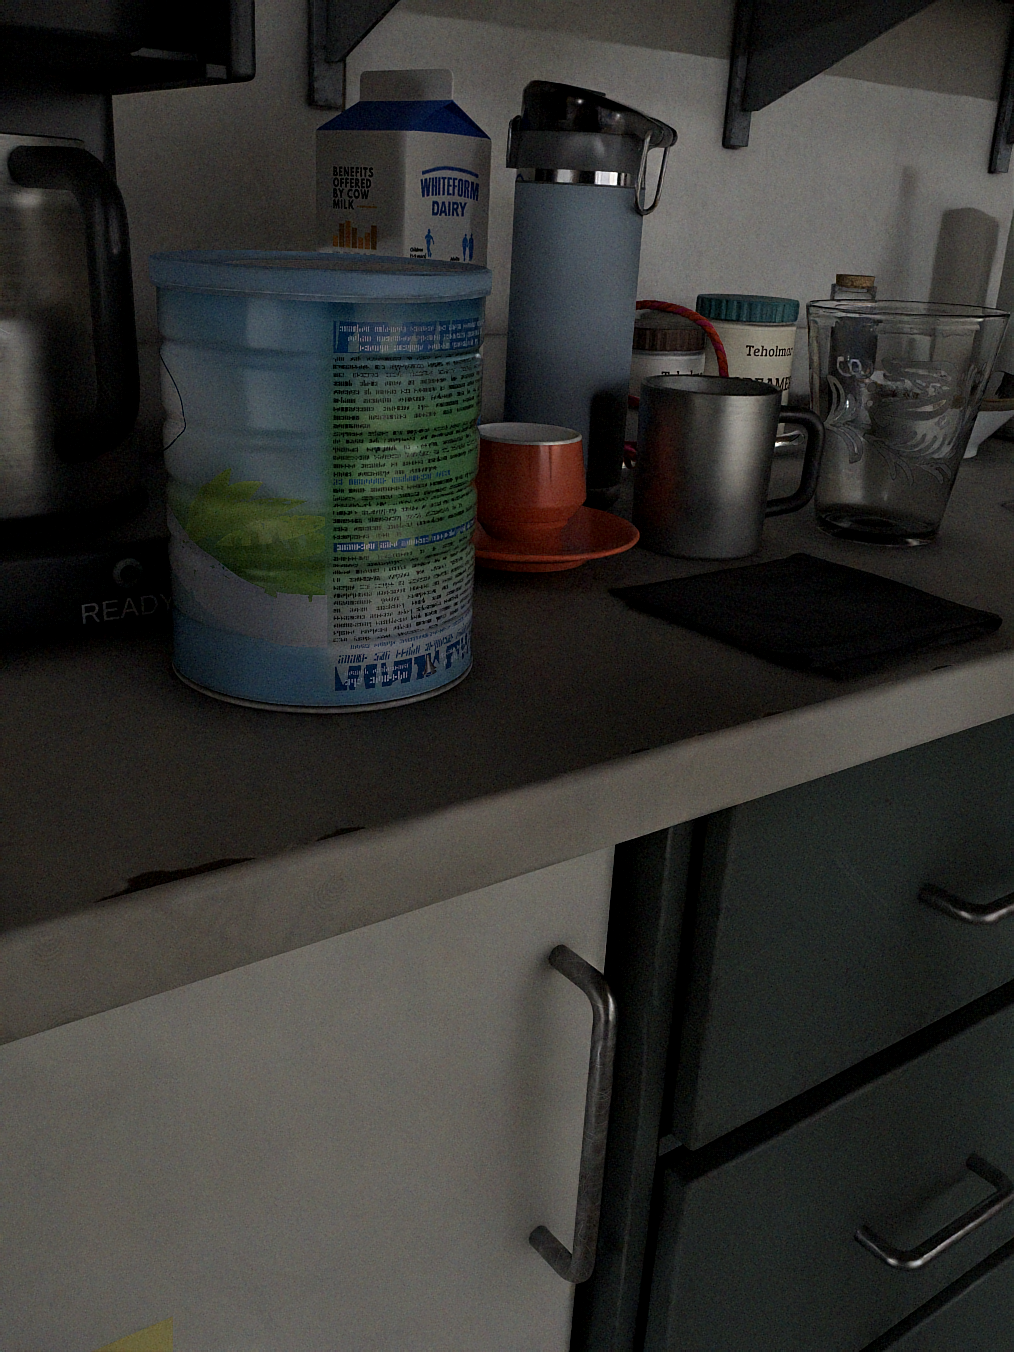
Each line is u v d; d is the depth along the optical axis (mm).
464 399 475
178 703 486
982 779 652
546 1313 632
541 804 434
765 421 701
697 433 694
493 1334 611
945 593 683
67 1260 444
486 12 1001
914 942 664
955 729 582
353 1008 487
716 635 590
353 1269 535
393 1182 533
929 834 637
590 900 550
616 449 800
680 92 1139
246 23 520
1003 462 1074
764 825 550
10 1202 422
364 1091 505
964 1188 808
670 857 550
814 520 832
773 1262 685
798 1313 723
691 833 554
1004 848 691
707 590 649
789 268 1292
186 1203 468
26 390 525
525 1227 599
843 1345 774
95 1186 441
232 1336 505
